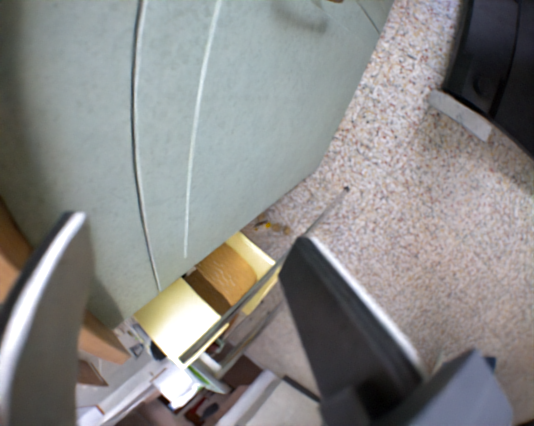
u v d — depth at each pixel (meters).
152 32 0.104
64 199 0.124
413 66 0.481
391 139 0.648
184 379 0.913
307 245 0.072
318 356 0.055
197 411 5.195
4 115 0.056
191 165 0.229
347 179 0.824
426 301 0.795
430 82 0.471
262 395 2.172
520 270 0.426
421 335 0.875
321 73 0.324
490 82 0.226
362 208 0.837
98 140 0.126
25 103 0.065
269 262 0.585
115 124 0.130
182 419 4.849
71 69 0.079
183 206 0.269
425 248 0.720
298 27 0.201
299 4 0.172
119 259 0.219
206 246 0.406
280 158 0.423
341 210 0.903
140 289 0.295
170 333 0.379
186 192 0.257
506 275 0.482
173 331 0.384
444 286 0.710
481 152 0.448
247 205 0.436
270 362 2.300
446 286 0.703
